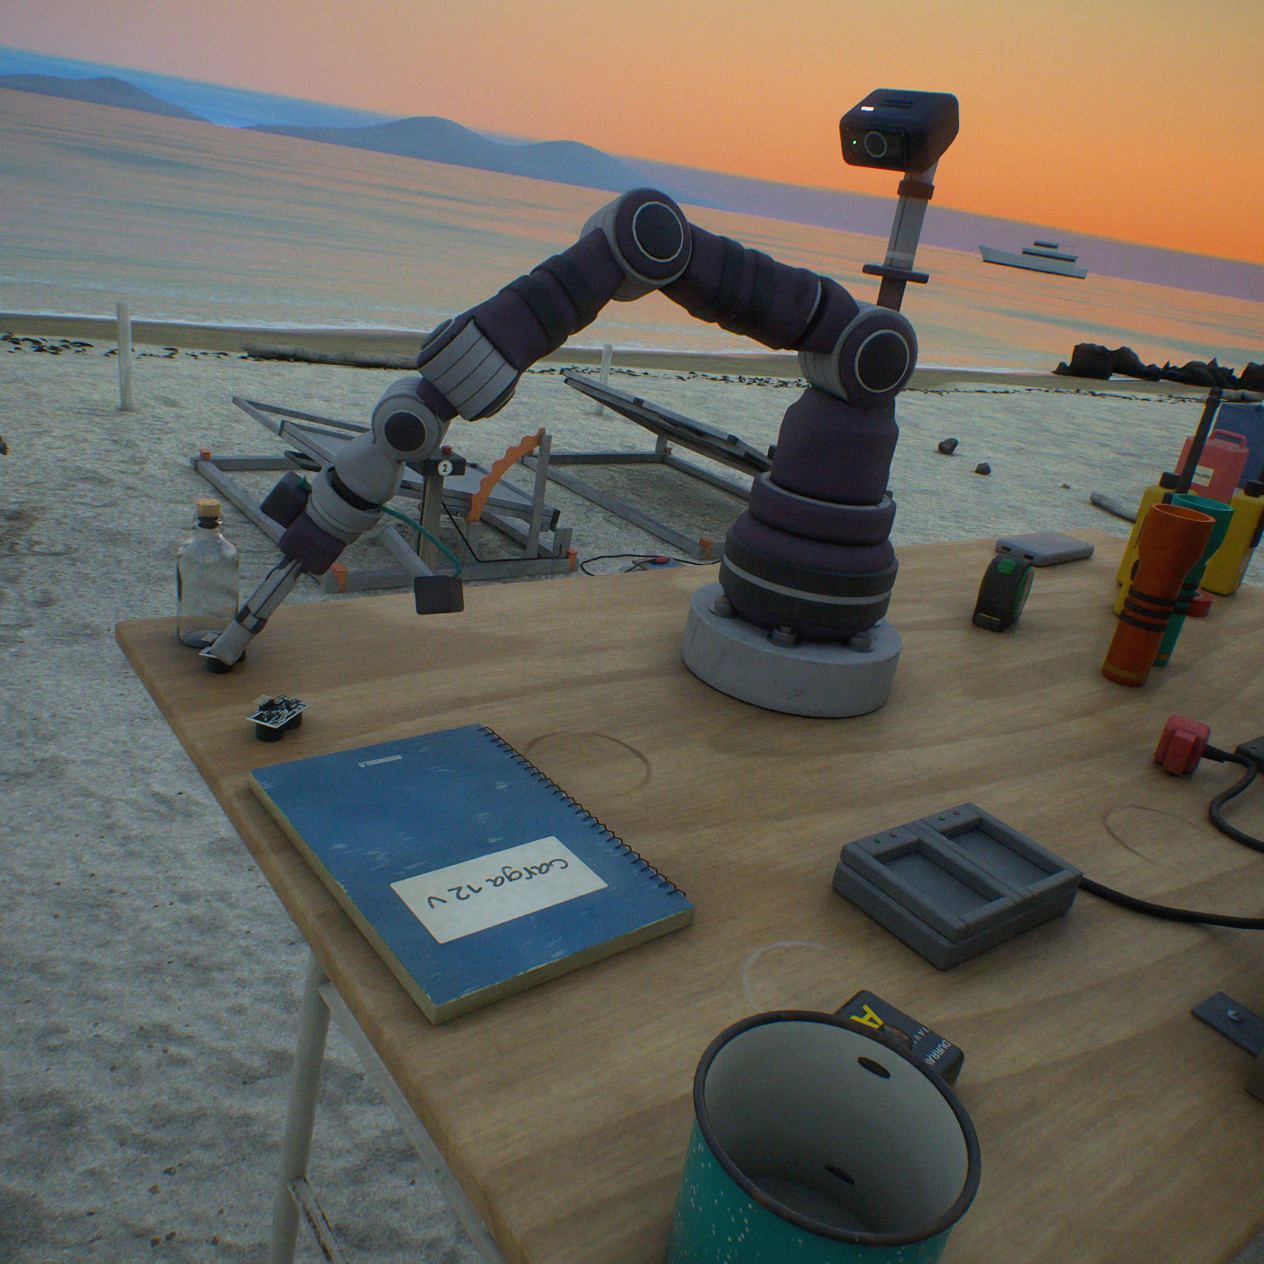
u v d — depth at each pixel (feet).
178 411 14.110
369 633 2.662
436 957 1.564
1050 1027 1.690
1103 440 25.087
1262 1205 1.425
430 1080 1.399
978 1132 1.464
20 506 9.977
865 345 2.416
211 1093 4.277
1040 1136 1.475
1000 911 1.810
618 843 1.911
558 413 17.933
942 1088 1.167
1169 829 2.369
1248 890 2.178
